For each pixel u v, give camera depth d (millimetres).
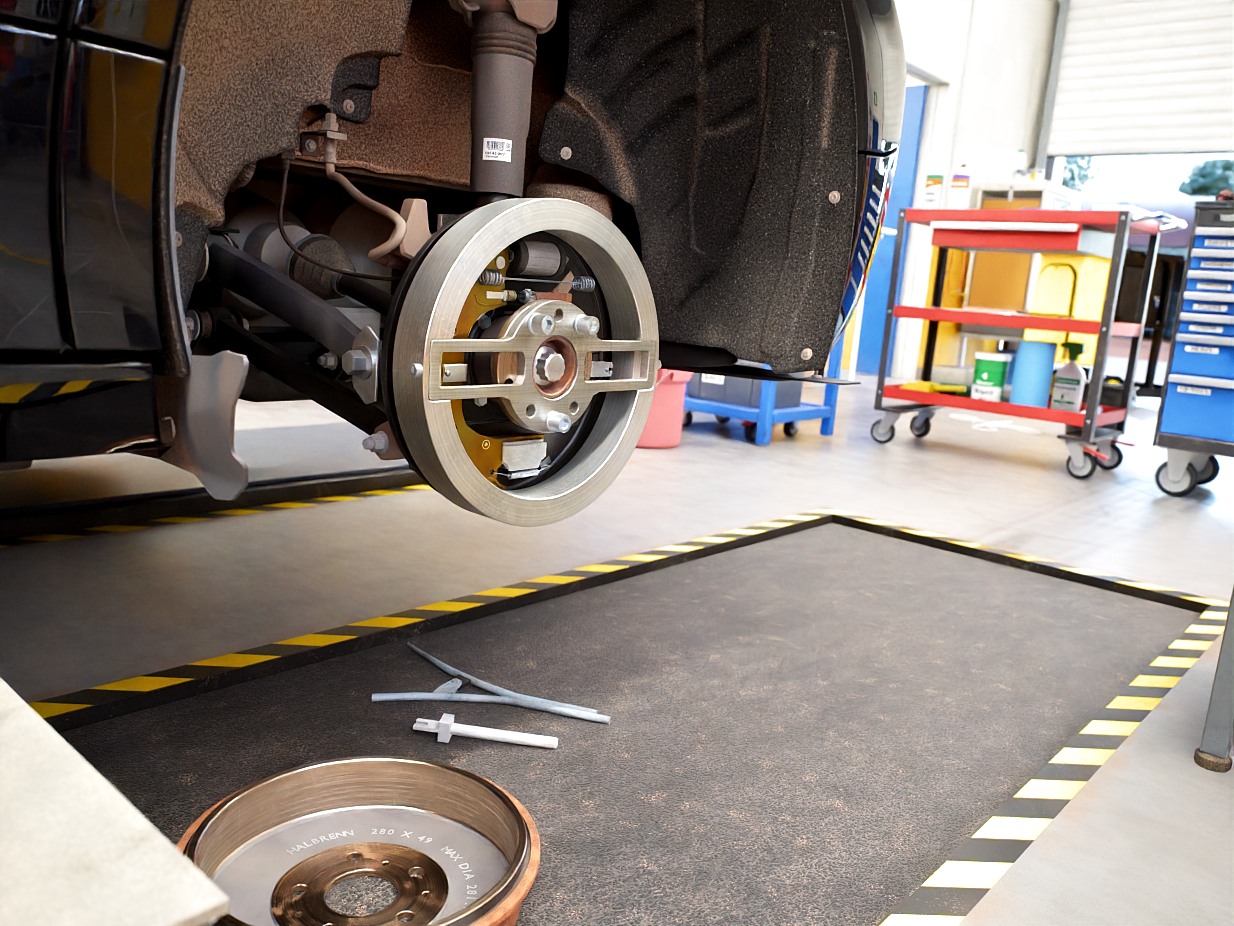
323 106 1156
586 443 1128
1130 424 5207
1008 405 3442
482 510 966
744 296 1363
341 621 1513
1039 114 7884
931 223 3533
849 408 4952
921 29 6166
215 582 1647
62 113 552
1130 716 1380
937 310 3581
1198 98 7070
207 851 879
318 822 996
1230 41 6935
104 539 1838
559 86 1425
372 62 1164
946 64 6509
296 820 989
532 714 1289
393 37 1150
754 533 2256
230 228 1312
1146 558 2304
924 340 7042
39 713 1148
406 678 1371
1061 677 1563
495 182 1159
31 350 577
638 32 1274
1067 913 916
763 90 1267
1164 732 1335
